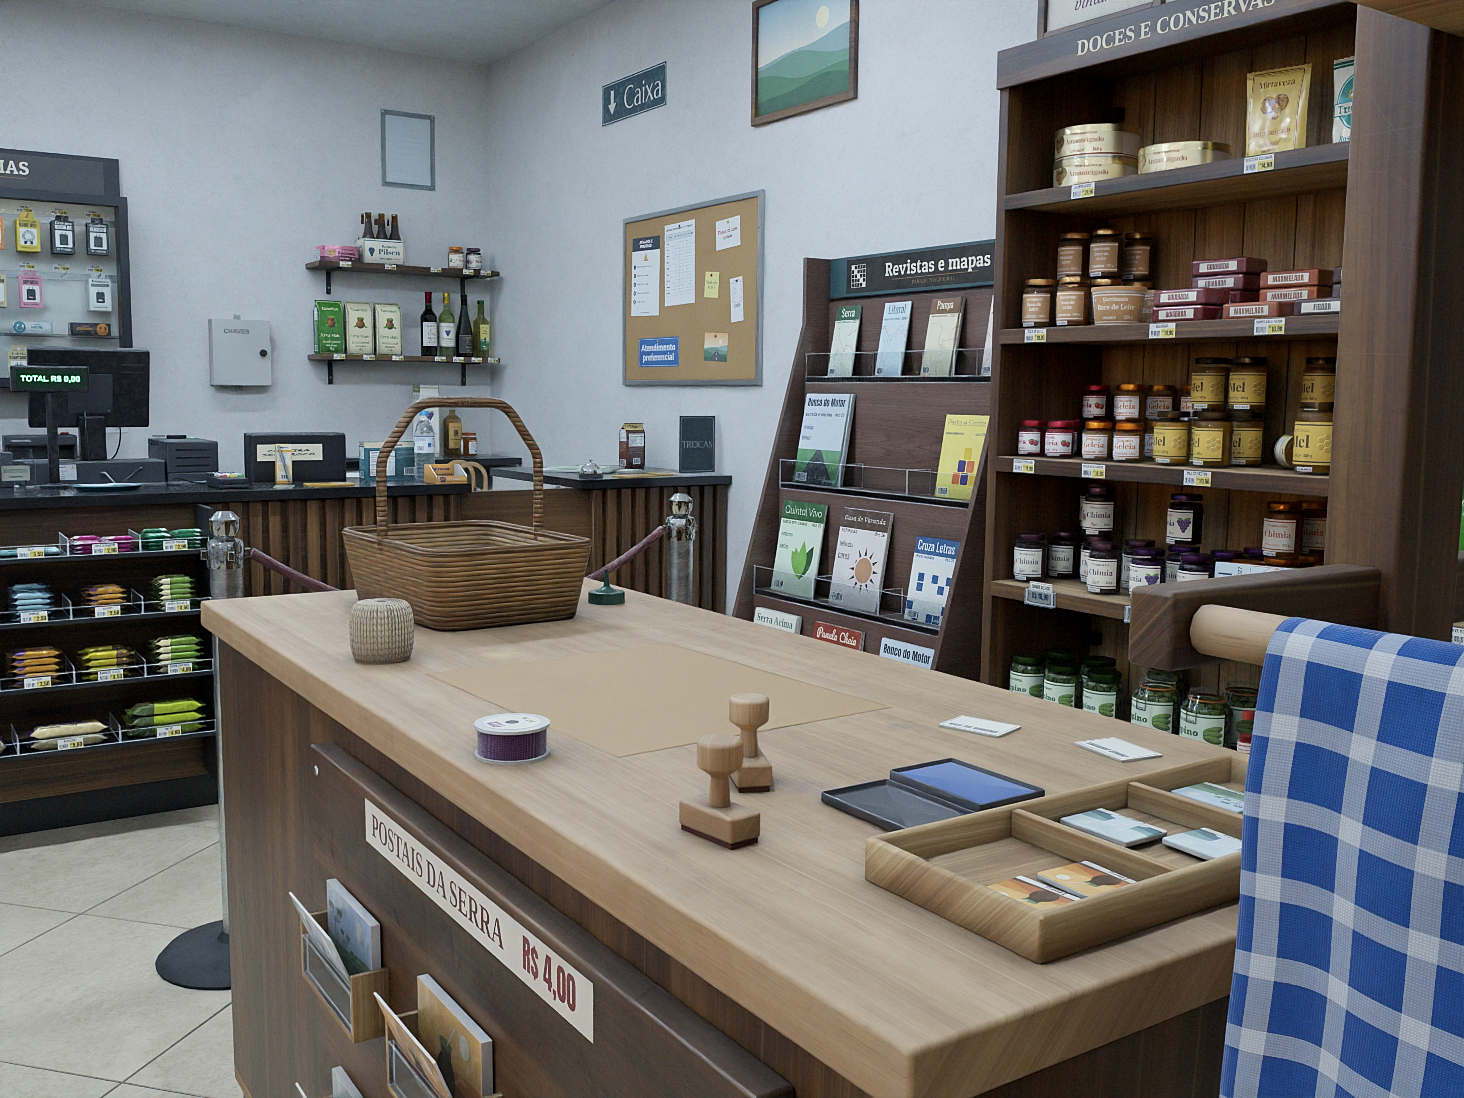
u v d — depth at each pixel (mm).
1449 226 629
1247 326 2439
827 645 1708
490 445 6345
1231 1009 548
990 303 3439
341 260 5662
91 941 2835
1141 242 2951
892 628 3428
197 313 5541
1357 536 649
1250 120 2570
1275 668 520
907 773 1084
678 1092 828
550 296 5717
